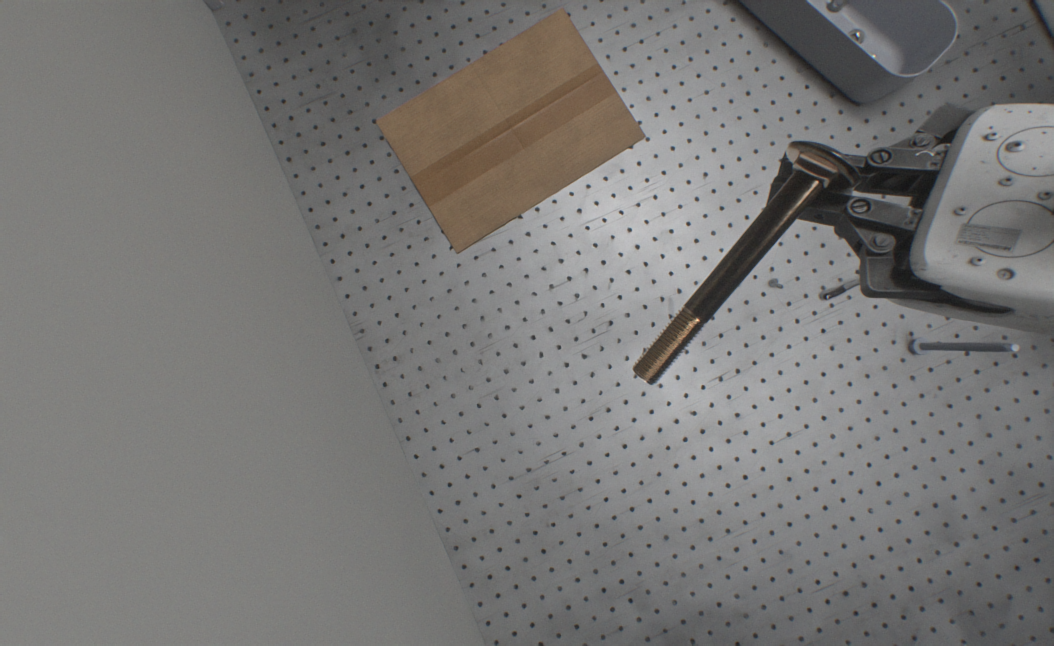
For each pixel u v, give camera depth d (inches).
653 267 22.41
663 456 21.88
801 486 21.81
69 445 7.60
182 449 9.61
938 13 20.71
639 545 21.64
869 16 22.52
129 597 7.49
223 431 10.94
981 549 21.66
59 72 11.22
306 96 22.90
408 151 22.61
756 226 9.65
